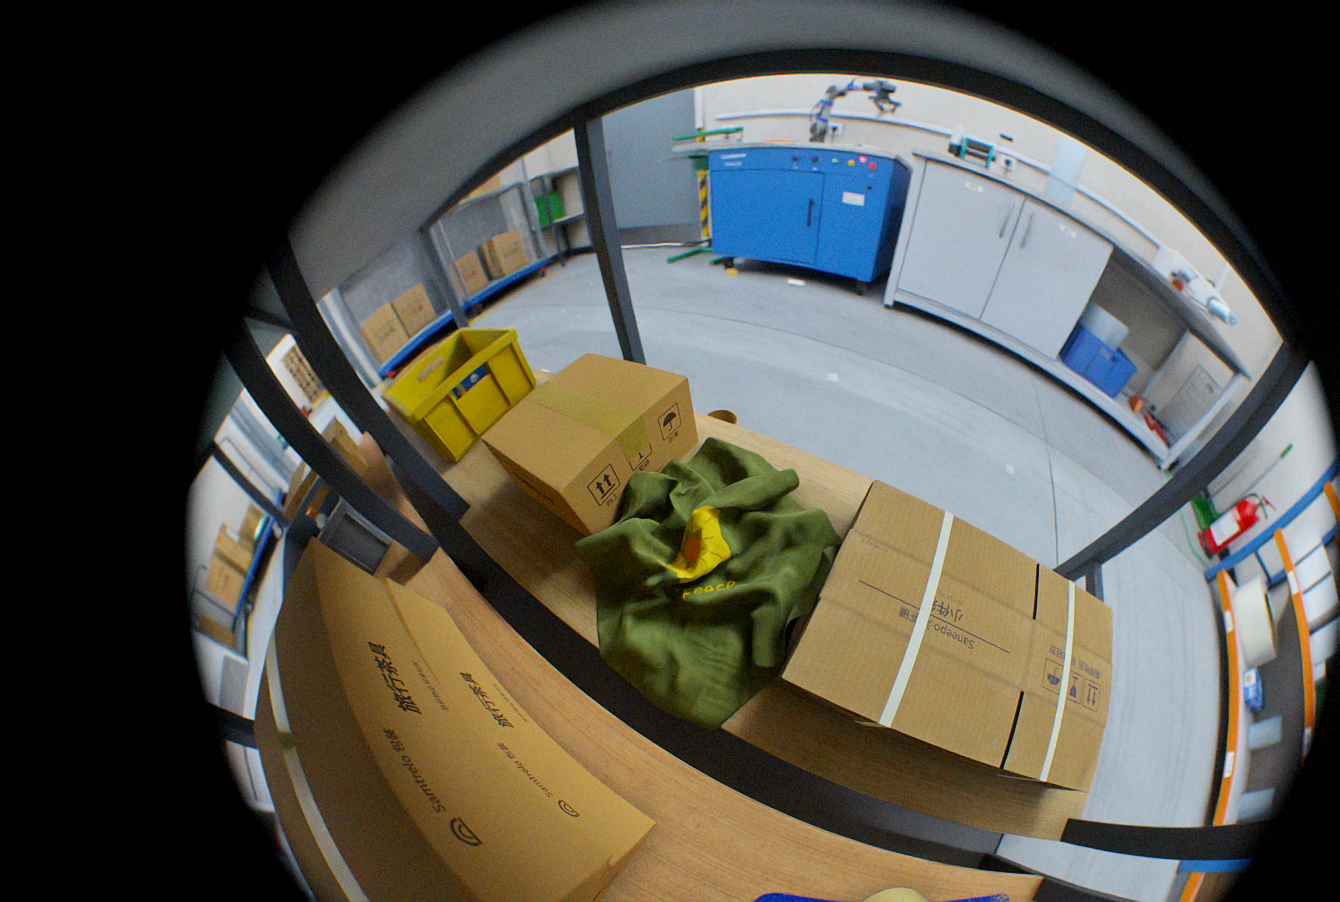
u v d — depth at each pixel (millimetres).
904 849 364
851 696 278
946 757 311
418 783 90
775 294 1254
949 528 368
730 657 357
